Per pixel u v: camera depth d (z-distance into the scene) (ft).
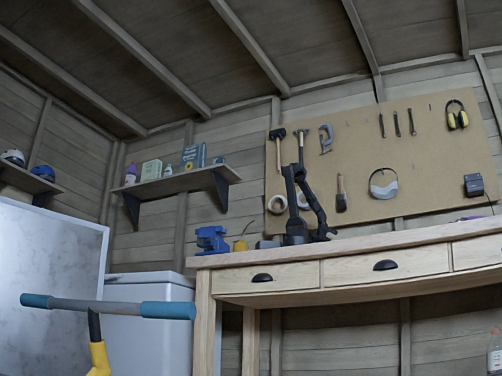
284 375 6.961
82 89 8.759
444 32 6.846
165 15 6.920
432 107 7.156
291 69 8.414
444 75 7.460
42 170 7.713
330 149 7.928
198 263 6.028
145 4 6.619
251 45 7.429
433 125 7.034
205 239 5.808
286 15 6.918
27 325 3.420
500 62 6.885
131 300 6.535
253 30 7.331
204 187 9.375
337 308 6.983
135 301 6.486
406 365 5.880
